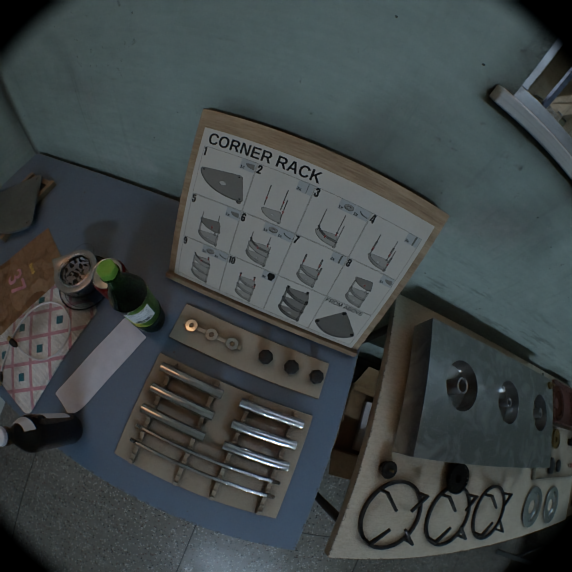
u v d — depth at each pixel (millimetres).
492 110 209
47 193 510
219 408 411
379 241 384
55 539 515
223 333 473
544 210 272
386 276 412
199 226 427
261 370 459
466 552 827
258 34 234
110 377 387
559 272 340
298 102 315
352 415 1159
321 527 872
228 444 362
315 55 244
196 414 396
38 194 484
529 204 282
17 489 559
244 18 215
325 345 497
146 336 438
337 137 347
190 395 409
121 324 434
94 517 654
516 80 159
